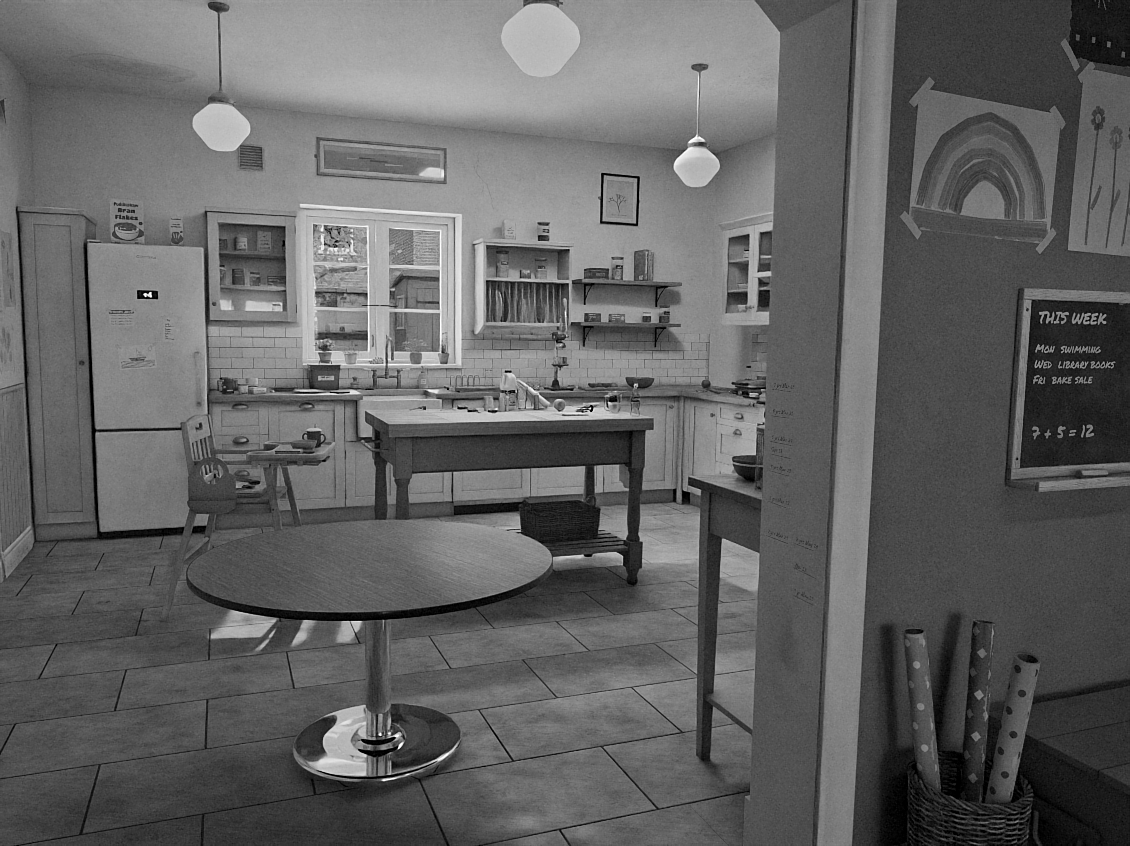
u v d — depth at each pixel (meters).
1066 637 2.228
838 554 1.918
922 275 1.942
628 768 2.743
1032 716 2.062
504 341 7.015
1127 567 2.282
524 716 3.103
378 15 4.347
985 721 1.971
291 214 6.026
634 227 7.326
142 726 2.981
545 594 4.552
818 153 1.917
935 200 1.930
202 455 4.268
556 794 2.582
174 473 5.641
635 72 5.232
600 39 4.653
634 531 4.713
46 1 4.226
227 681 3.370
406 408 6.138
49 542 5.482
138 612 4.167
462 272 6.843
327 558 2.770
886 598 2.002
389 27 4.517
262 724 3.010
